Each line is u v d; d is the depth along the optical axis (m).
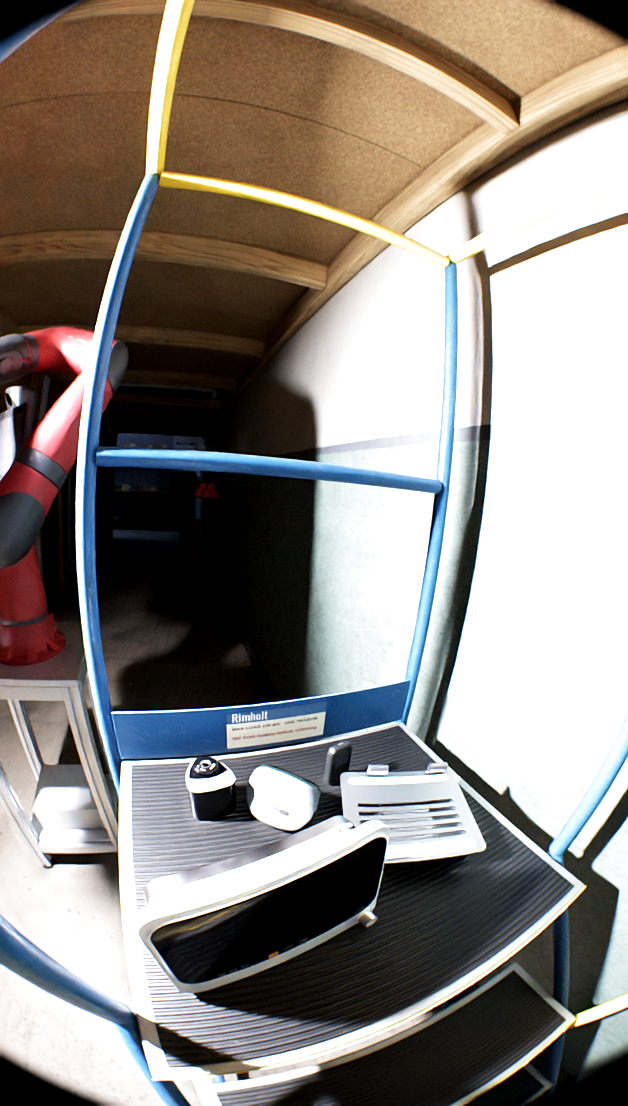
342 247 0.983
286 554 1.619
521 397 0.502
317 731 0.542
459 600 0.648
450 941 0.191
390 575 0.868
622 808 0.282
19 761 0.984
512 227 0.343
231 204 0.752
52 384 2.470
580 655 0.405
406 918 0.228
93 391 0.338
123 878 0.239
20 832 0.554
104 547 5.152
